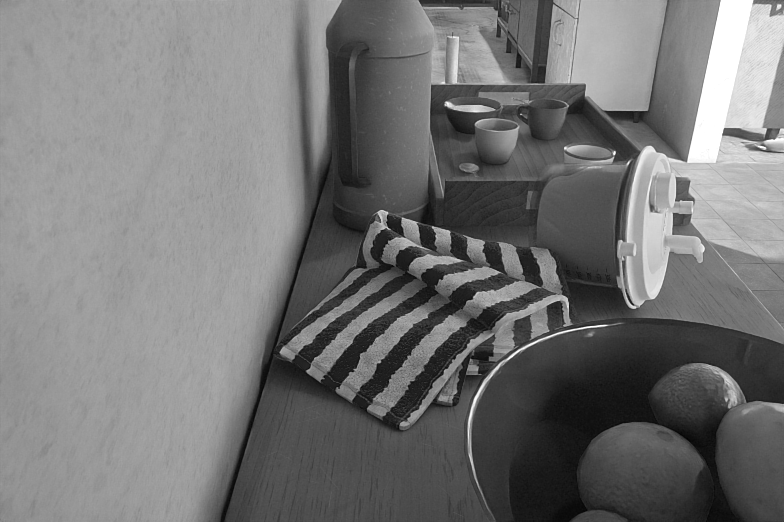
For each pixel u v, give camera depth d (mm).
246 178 487
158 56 311
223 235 428
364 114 717
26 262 204
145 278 299
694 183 3236
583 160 836
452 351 529
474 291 564
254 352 521
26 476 206
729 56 3244
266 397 523
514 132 937
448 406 514
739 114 3723
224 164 428
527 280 615
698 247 608
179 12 339
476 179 773
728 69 3272
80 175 238
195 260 371
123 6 272
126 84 276
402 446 476
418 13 699
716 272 699
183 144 348
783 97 3674
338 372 529
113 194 265
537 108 1033
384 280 618
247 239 493
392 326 551
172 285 335
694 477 366
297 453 470
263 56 539
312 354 541
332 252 737
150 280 305
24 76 202
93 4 245
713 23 3200
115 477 270
